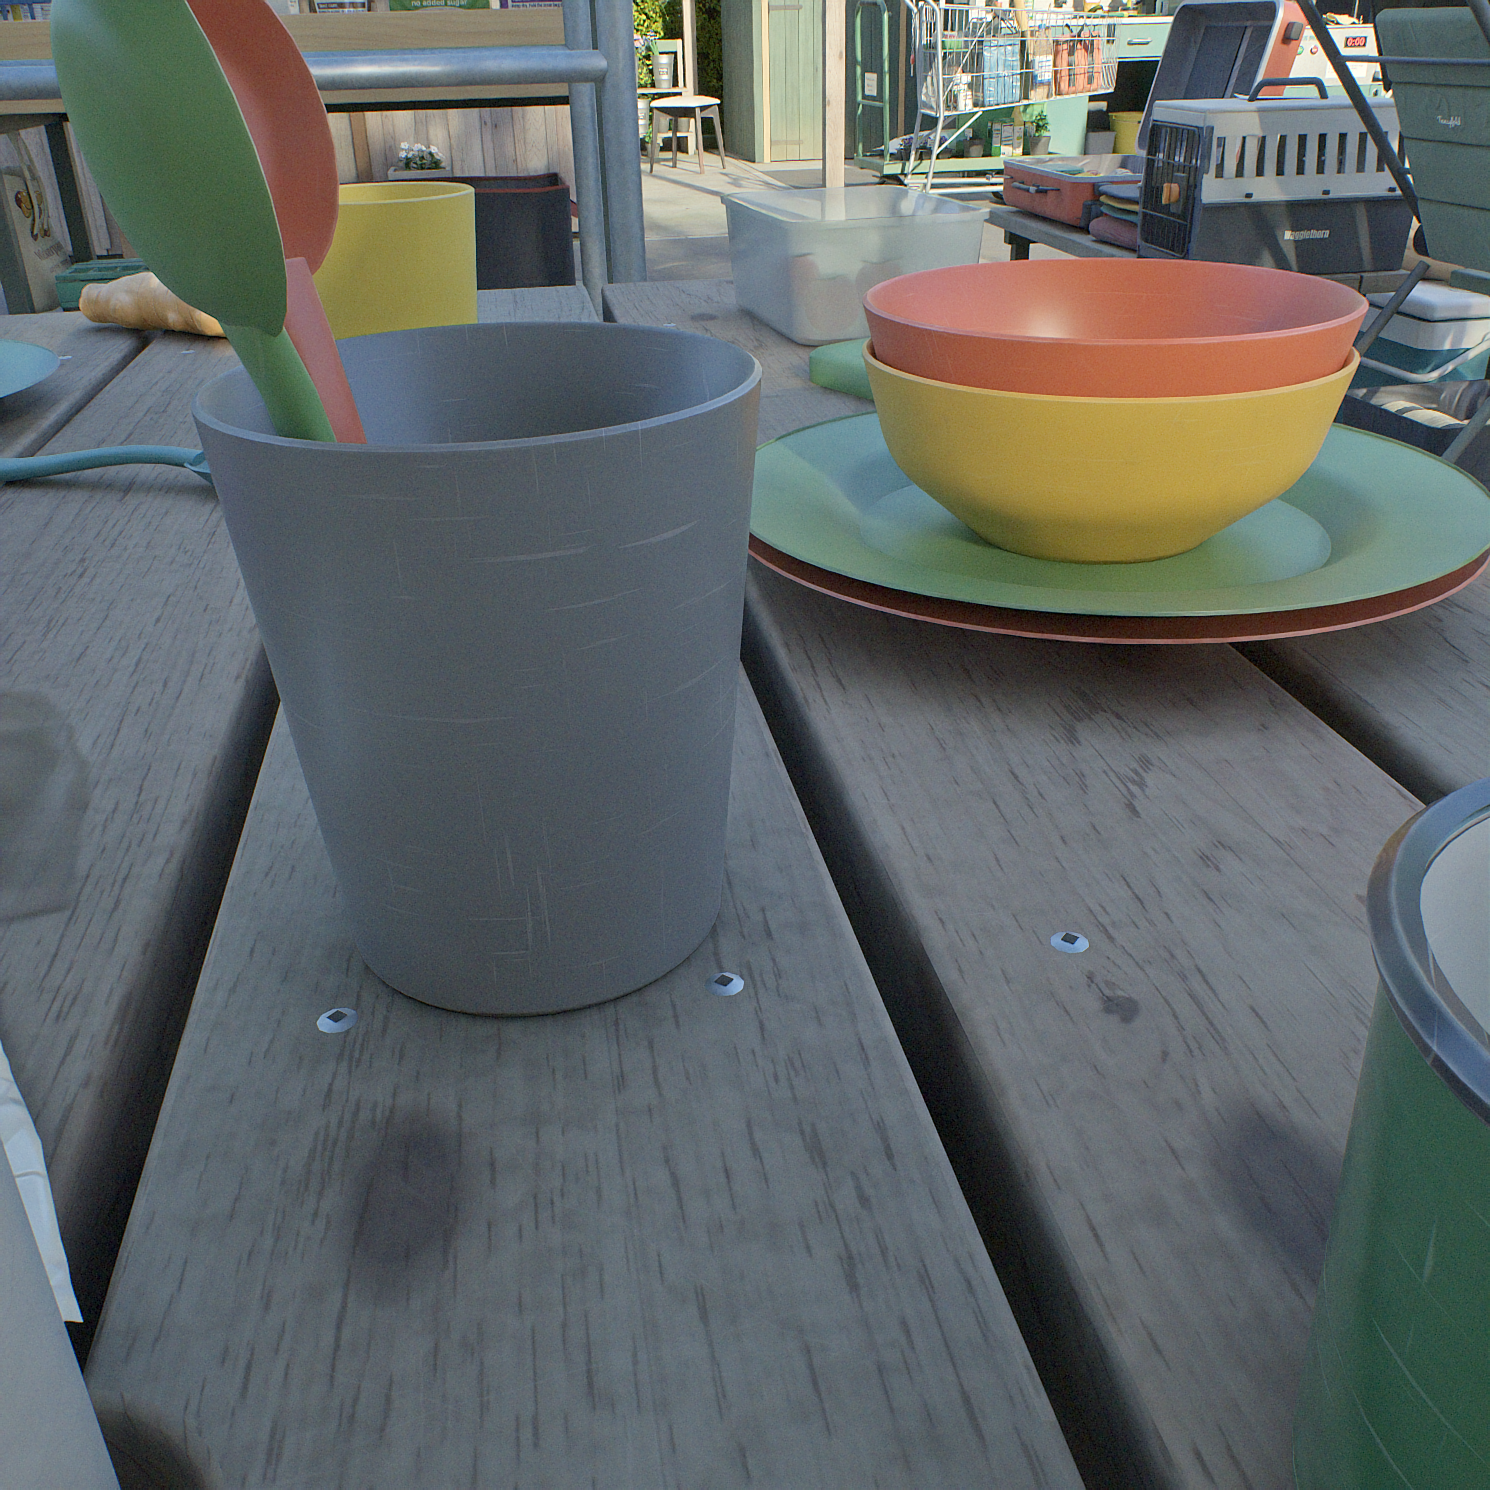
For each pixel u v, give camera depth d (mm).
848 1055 241
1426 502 426
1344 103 2607
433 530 201
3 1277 136
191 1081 239
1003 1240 233
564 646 214
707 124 11728
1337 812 310
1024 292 484
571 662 216
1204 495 384
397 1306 196
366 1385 185
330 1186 217
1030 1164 219
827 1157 220
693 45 11099
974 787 324
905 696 368
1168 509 386
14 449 618
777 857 299
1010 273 482
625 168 1901
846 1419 178
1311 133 2617
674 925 256
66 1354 151
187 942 303
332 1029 250
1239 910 277
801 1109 230
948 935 272
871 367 417
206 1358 189
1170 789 321
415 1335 192
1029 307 485
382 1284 199
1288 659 388
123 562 477
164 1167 221
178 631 421
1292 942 267
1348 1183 148
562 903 239
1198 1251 201
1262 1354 186
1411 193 2581
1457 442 2353
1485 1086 114
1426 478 444
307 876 297
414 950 247
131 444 616
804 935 273
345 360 264
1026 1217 219
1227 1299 194
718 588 231
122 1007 259
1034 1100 230
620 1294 197
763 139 10203
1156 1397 181
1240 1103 228
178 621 428
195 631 420
